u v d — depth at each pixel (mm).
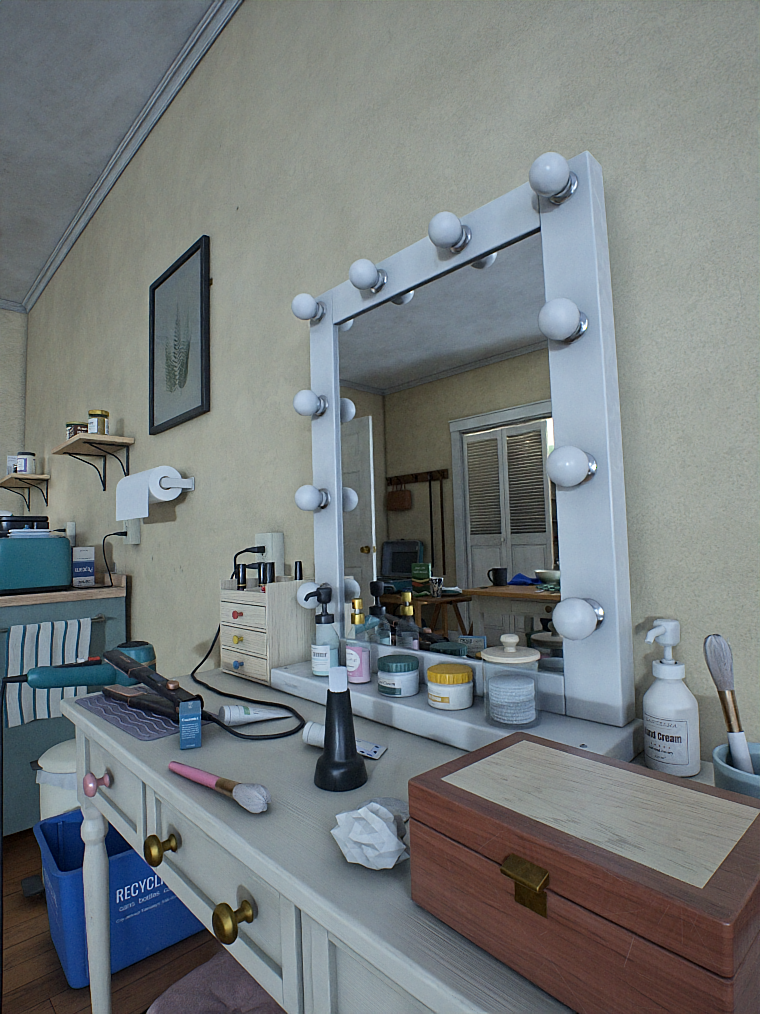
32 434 3271
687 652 641
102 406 2269
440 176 938
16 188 2306
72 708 860
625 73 703
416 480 859
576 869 279
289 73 1296
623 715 614
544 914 292
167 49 1671
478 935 328
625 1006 256
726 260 617
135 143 2048
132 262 2056
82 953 1152
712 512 625
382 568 910
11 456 3172
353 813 430
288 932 441
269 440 1316
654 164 677
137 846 688
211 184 1584
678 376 655
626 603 638
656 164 675
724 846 280
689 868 263
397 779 580
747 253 601
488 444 761
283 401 1276
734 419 610
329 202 1166
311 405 980
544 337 701
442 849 353
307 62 1241
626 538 650
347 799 537
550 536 690
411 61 995
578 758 405
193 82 1707
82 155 2130
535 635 702
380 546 915
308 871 418
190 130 1709
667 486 662
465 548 787
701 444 635
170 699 782
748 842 283
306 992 430
